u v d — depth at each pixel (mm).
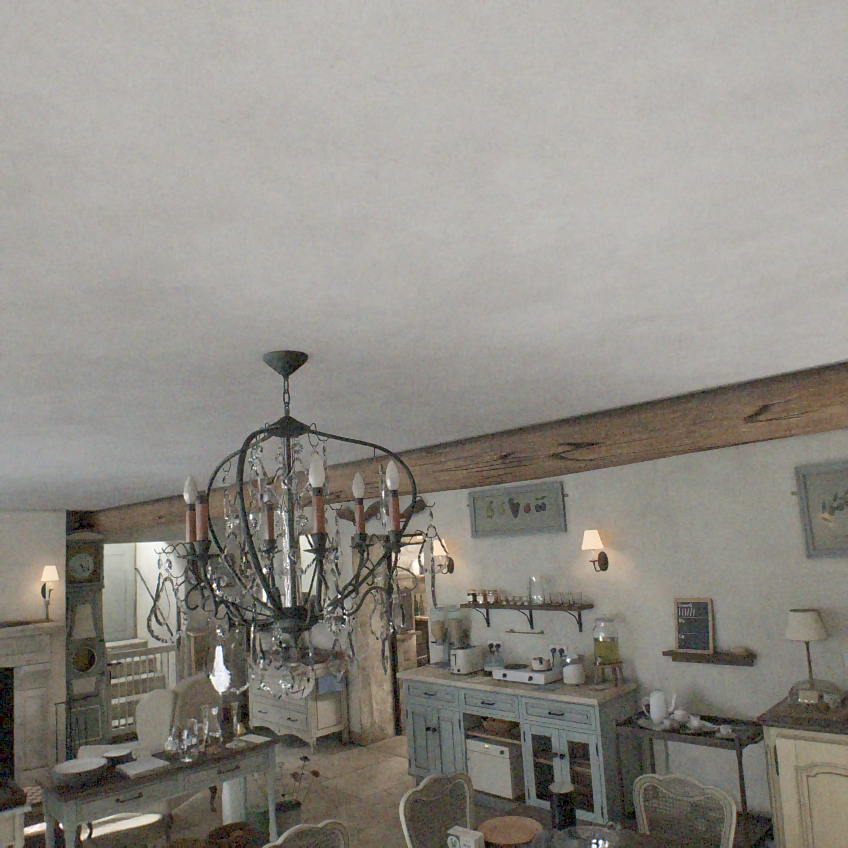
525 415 2729
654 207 989
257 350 1592
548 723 4444
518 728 4886
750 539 4078
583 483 4948
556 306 1413
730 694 4085
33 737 5651
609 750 4208
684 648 4251
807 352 1949
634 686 4487
